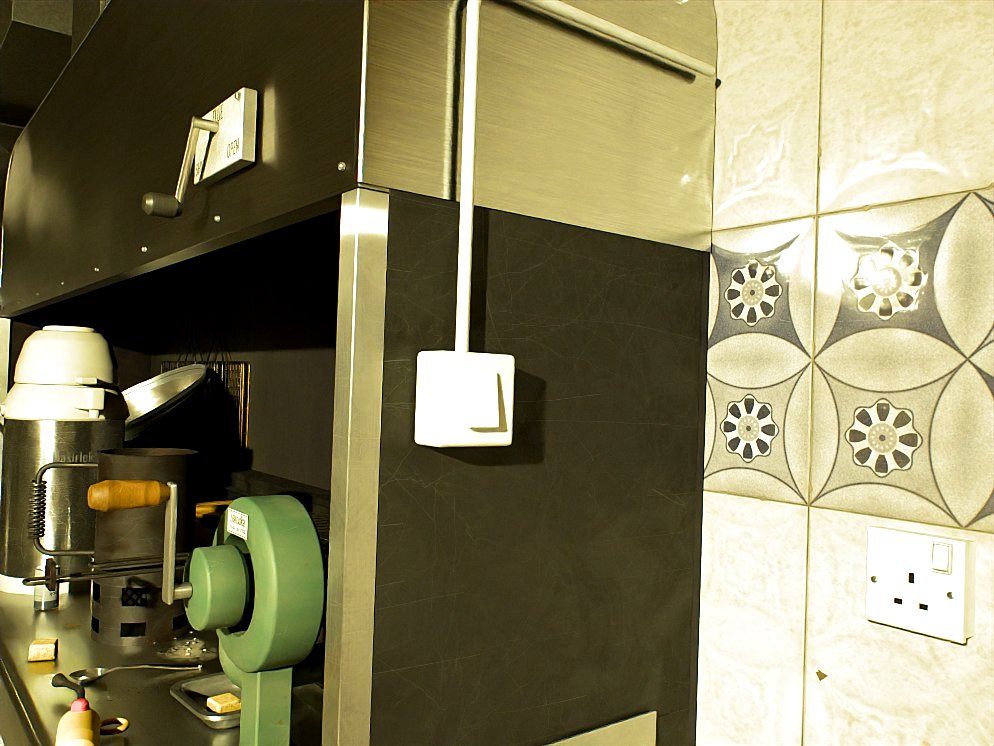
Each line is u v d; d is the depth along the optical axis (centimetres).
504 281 76.0
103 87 145.3
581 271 82.0
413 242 69.9
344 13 70.0
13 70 281.6
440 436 66.9
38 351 133.2
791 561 85.4
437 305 71.5
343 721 66.1
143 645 107.7
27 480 130.8
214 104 96.5
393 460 68.9
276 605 68.2
